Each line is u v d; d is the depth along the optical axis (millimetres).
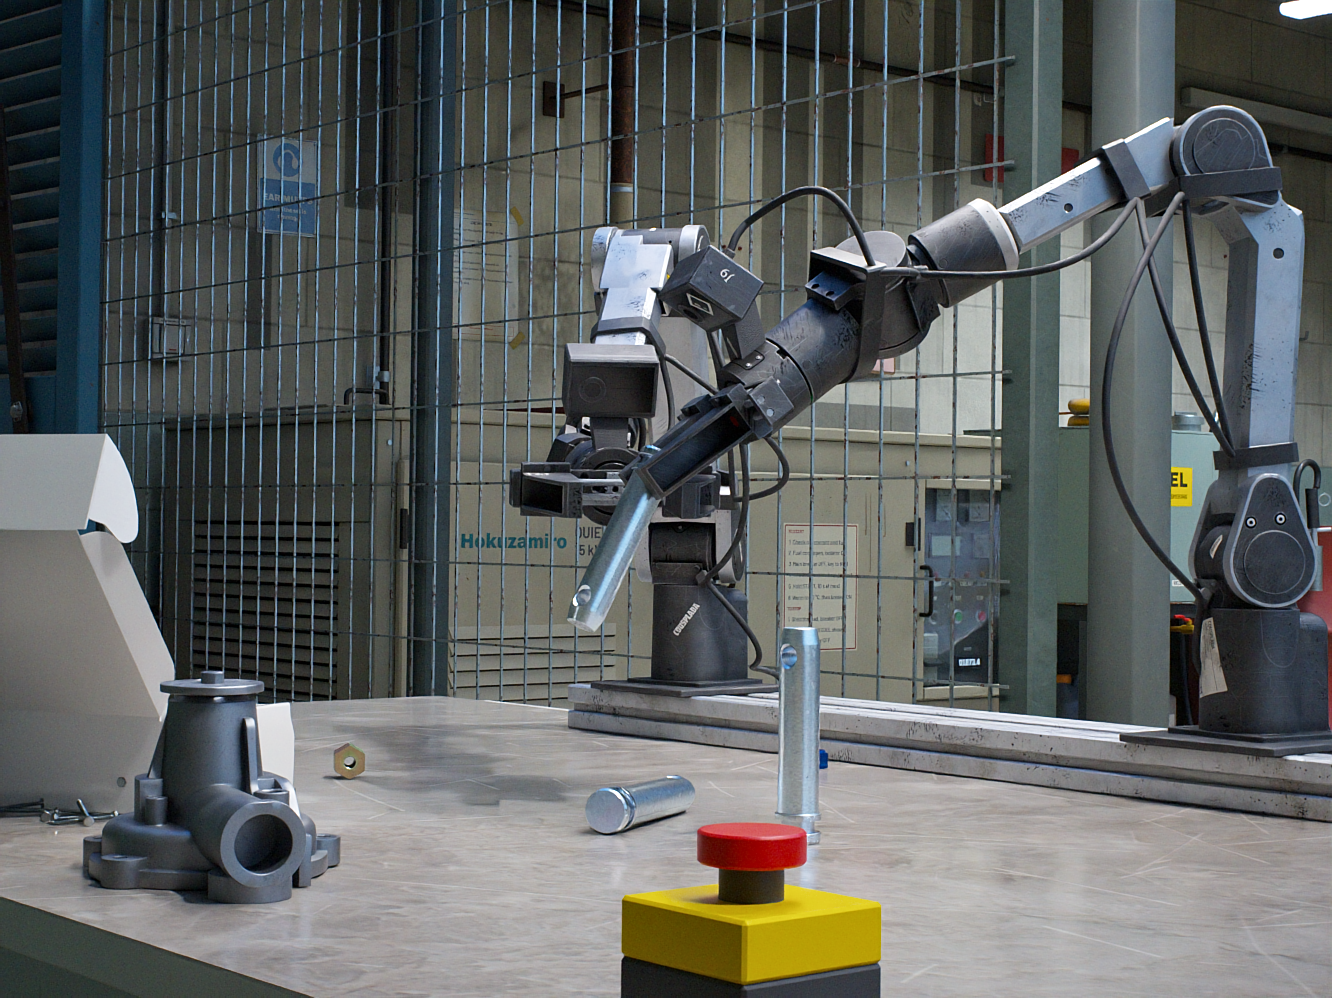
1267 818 1482
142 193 4573
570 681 4107
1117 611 2550
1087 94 6499
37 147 3813
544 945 1002
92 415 3695
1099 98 2584
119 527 1352
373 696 3869
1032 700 2533
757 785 1638
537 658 4066
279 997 907
